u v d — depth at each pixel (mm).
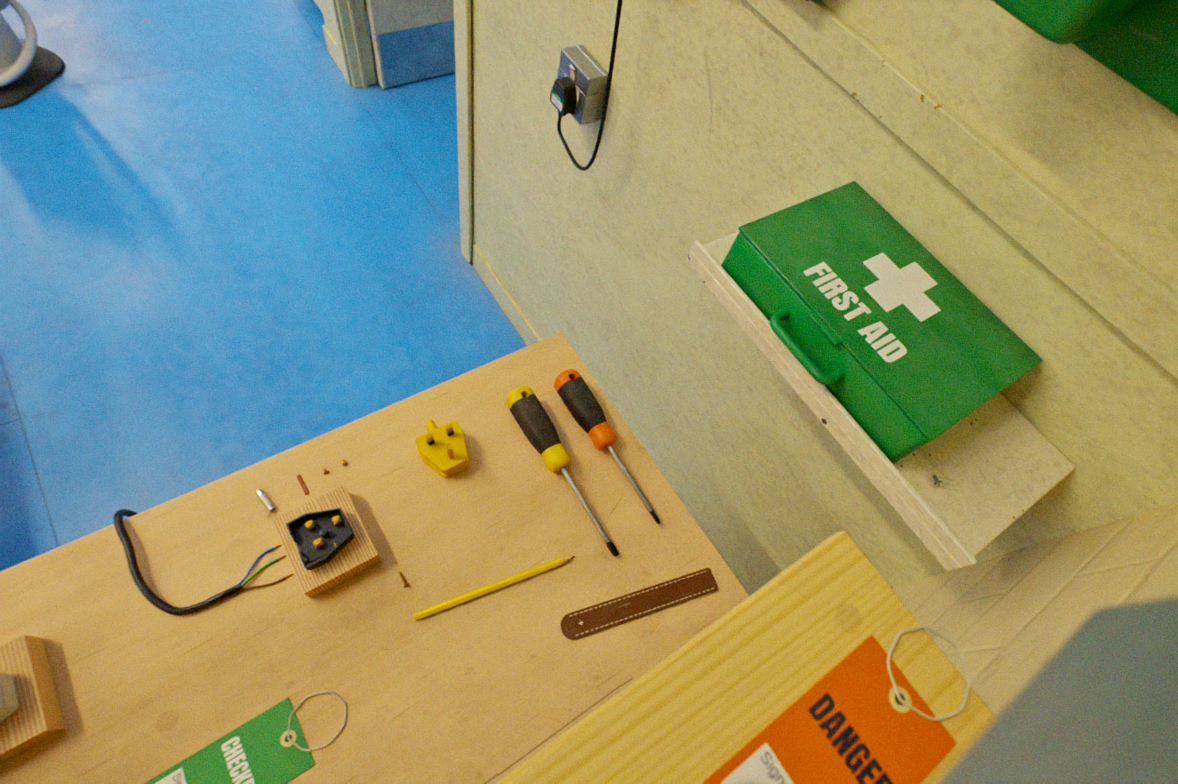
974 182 555
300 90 2153
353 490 598
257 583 542
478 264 1847
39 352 1521
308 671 515
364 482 604
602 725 269
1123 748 97
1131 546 513
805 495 984
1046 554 619
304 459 604
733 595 615
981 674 464
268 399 1567
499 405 673
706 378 1082
